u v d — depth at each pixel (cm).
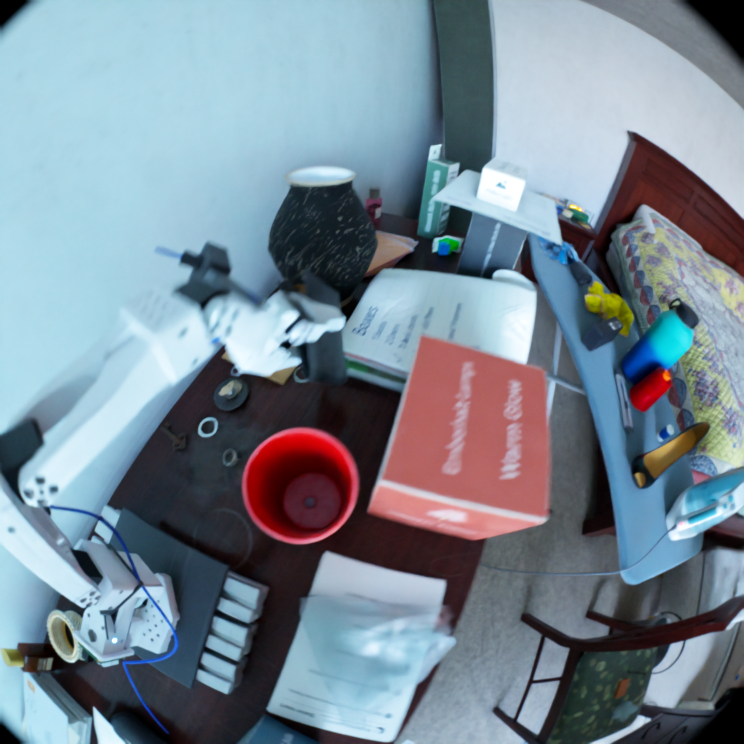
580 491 112.0
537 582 89.6
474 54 56.9
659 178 103.7
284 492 32.1
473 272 51.2
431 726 54.9
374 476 34.3
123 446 33.3
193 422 37.8
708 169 70.9
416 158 115.4
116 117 15.3
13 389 15.9
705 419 54.8
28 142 8.4
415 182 129.3
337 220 36.6
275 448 27.8
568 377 153.0
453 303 43.3
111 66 10.5
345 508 25.0
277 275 57.5
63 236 17.2
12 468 6.4
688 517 29.0
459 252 65.2
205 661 17.4
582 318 70.4
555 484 115.3
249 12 17.4
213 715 15.0
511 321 40.6
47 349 19.4
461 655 74.6
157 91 17.3
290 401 40.3
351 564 28.0
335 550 29.1
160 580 20.4
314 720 16.4
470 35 50.8
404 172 107.5
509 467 19.8
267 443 26.7
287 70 30.9
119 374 10.9
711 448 48.2
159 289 14.1
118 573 14.5
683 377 71.8
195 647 17.8
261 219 45.7
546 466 19.7
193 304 14.0
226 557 27.7
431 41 68.8
